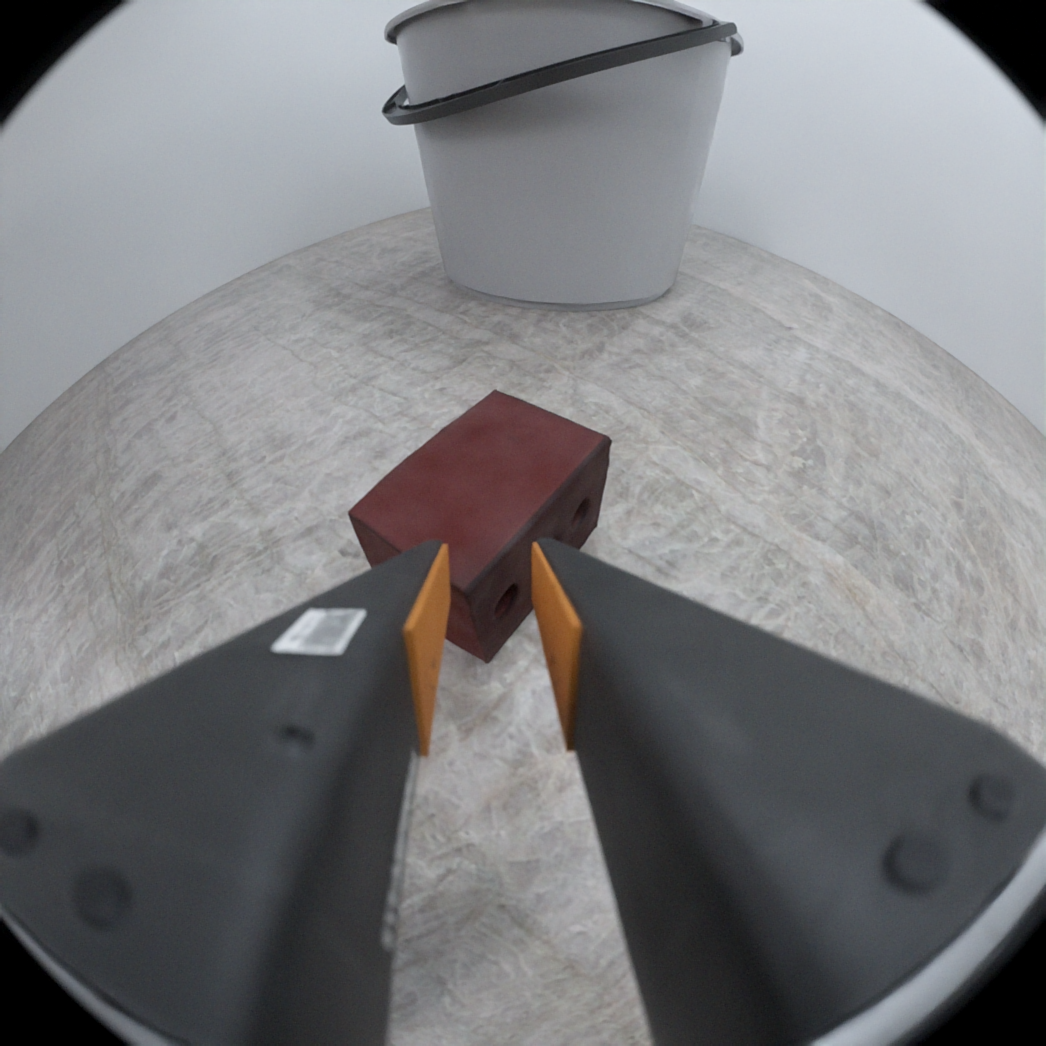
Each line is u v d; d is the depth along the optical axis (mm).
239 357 297
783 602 163
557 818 118
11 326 213
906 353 321
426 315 314
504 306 319
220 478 212
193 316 380
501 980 83
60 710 119
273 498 201
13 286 188
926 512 191
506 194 237
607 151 203
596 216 244
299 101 329
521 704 143
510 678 148
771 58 258
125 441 242
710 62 155
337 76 332
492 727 138
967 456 226
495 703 143
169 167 274
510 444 145
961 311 303
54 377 303
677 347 282
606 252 268
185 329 359
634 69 154
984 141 128
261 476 211
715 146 415
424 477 136
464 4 122
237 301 385
